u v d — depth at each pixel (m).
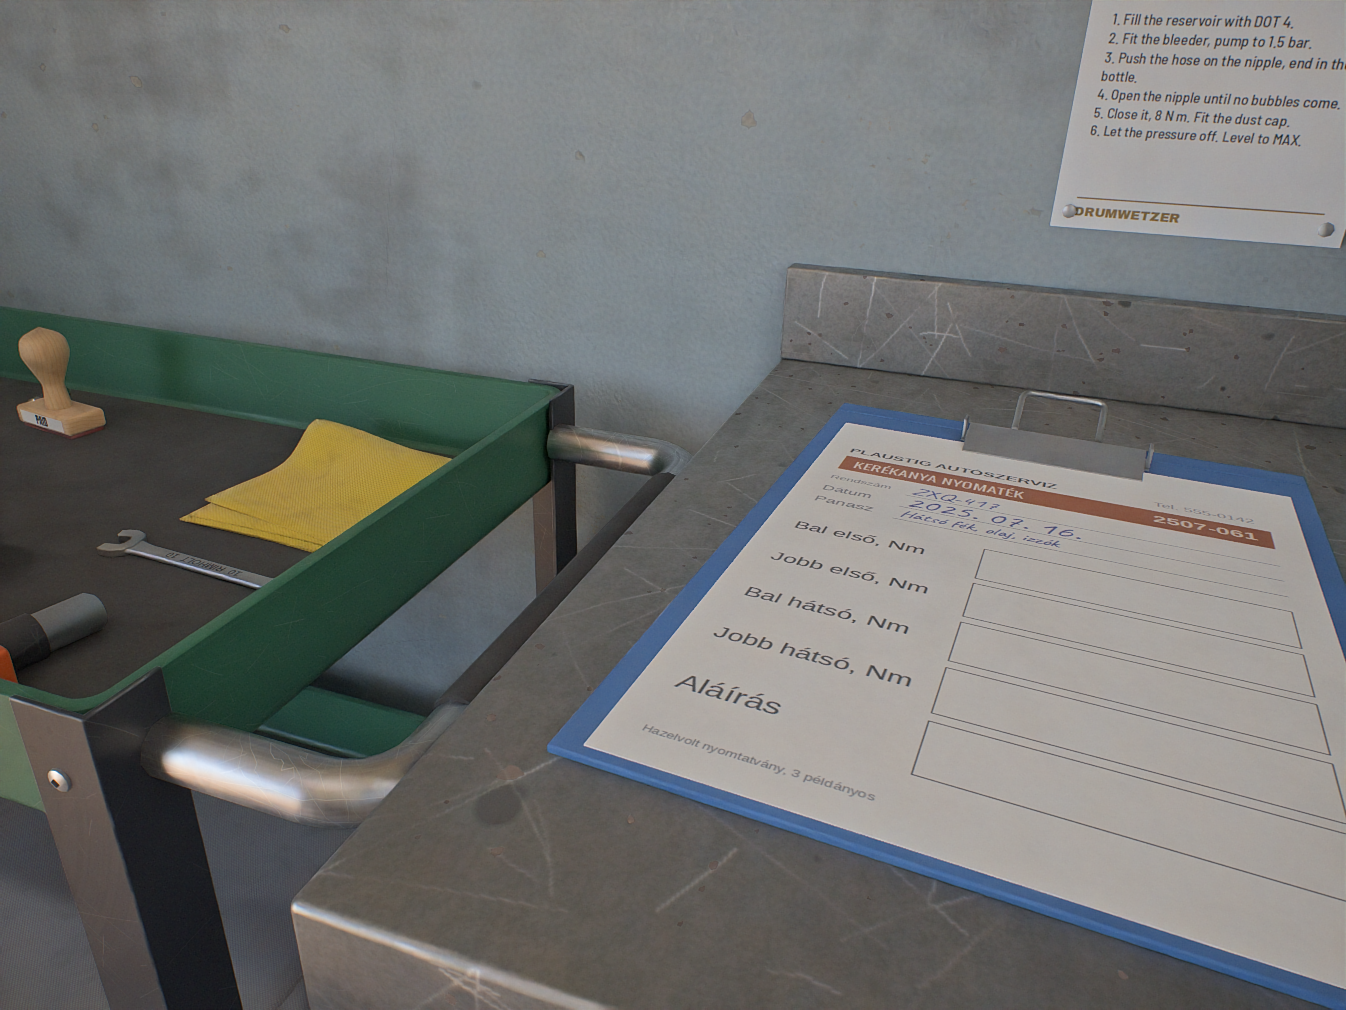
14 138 0.814
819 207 0.613
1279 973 0.216
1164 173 0.540
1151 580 0.375
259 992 0.662
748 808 0.258
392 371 0.707
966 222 0.587
